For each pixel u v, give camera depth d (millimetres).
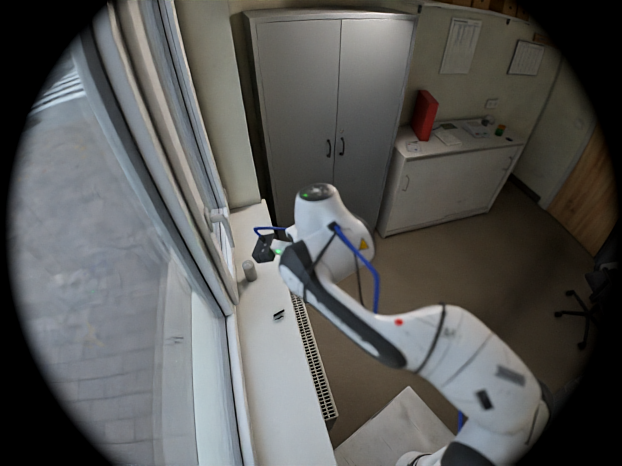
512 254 2448
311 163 1792
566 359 1727
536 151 2825
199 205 635
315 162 1795
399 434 859
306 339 1208
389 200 2320
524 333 1907
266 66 1298
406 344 338
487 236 2613
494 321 1991
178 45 747
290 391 797
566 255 2423
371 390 1689
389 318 363
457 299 2137
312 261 417
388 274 2316
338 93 1503
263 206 1384
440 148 2045
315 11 1276
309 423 735
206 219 669
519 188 3162
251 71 1544
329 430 1392
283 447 691
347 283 2256
